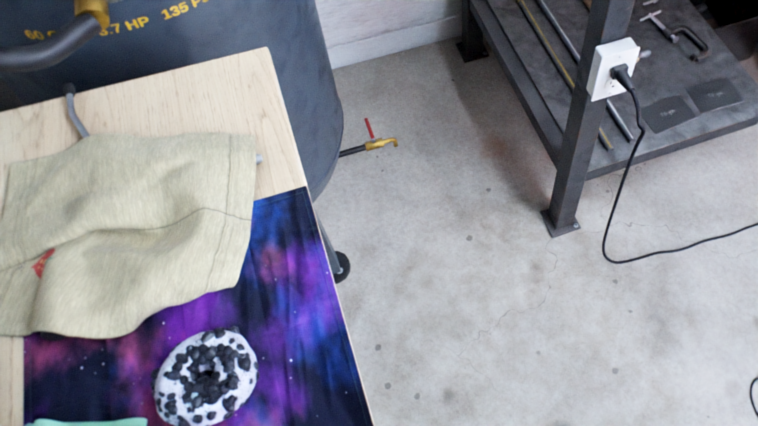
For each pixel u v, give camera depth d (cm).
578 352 150.1
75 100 74.5
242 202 66.0
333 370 57.9
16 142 71.1
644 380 146.9
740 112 159.9
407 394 143.9
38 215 64.8
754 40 195.4
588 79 118.9
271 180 69.1
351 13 184.3
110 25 83.4
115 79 90.6
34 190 66.5
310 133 124.8
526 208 171.4
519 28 174.4
